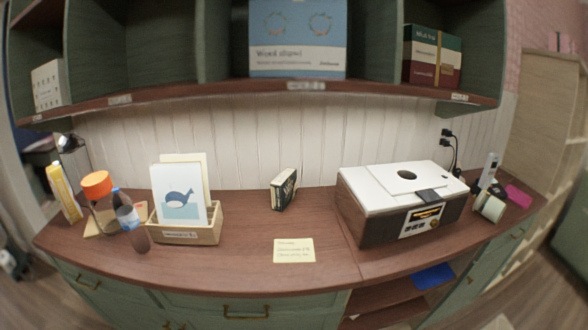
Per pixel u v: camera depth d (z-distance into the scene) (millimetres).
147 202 563
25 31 196
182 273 352
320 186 700
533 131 596
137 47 460
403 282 589
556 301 445
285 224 525
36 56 274
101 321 630
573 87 334
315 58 404
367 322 653
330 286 352
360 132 648
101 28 327
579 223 596
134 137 564
